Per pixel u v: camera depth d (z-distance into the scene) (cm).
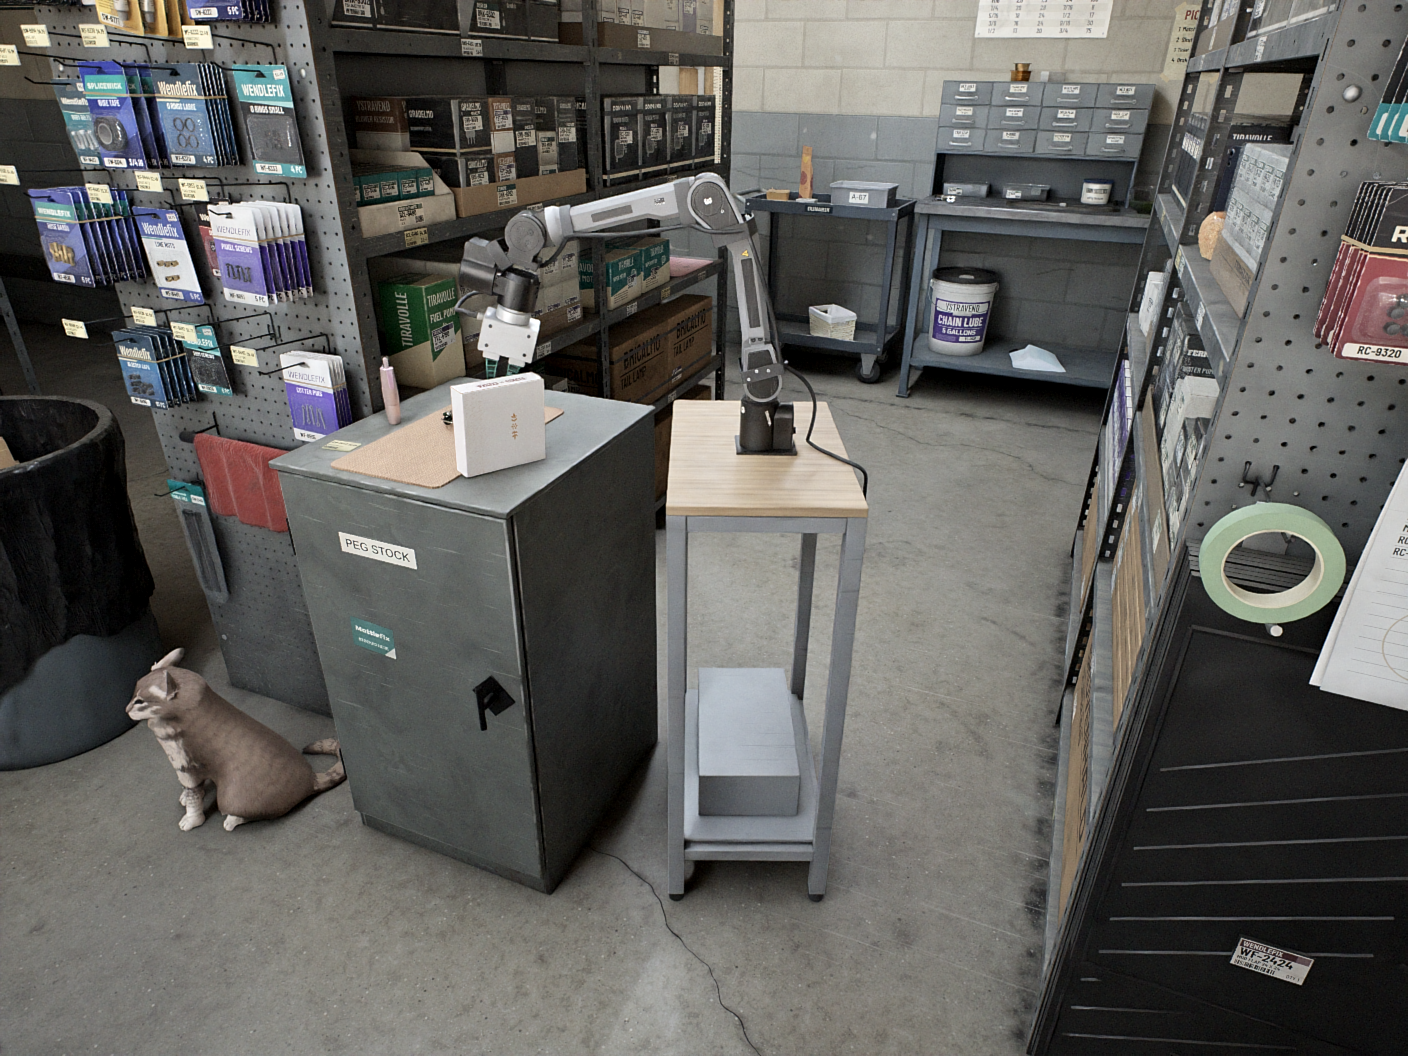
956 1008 147.0
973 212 378.8
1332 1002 103.6
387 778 166.6
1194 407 127.4
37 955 153.1
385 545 139.0
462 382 178.6
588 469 147.2
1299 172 79.2
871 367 442.9
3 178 147.4
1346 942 99.6
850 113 436.6
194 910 161.8
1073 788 167.1
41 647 182.3
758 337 136.7
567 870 170.9
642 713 192.4
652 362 274.9
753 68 444.9
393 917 161.1
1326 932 100.0
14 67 449.8
